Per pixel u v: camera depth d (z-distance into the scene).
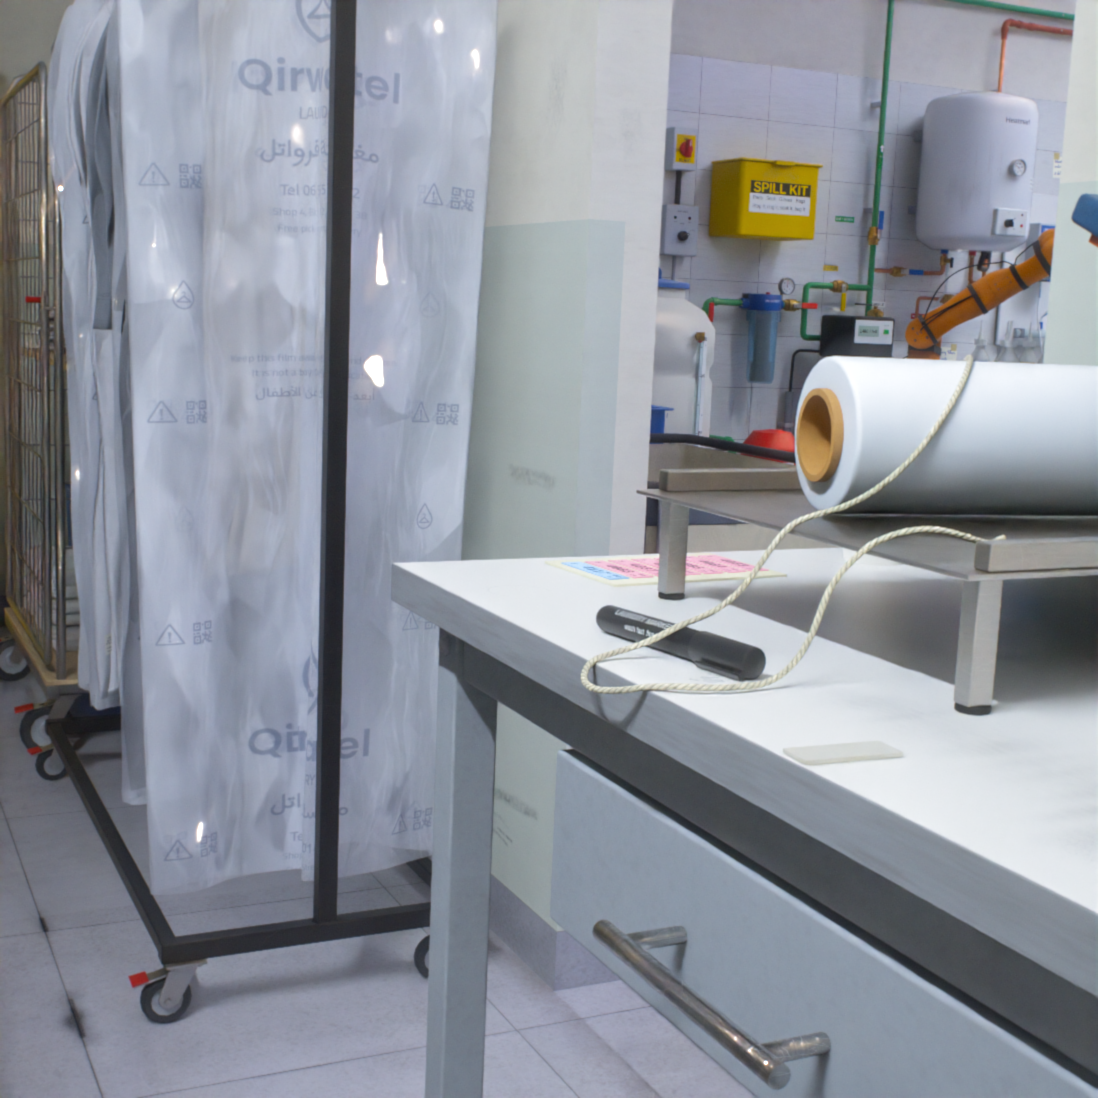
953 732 0.716
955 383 0.893
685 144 5.510
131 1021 2.262
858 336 5.682
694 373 5.049
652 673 0.808
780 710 0.743
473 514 2.667
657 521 2.480
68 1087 2.068
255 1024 2.269
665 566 1.014
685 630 0.841
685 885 0.803
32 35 4.608
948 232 5.766
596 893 0.897
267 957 2.501
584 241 2.251
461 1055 1.136
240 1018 2.286
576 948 2.427
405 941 2.587
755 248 5.799
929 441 0.875
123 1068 2.125
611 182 2.241
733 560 1.175
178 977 2.247
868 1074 0.664
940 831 0.575
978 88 6.121
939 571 0.741
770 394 5.932
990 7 6.045
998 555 0.732
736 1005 0.761
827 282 5.962
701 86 5.593
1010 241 5.771
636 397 2.315
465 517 2.701
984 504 0.914
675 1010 0.816
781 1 5.678
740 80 5.657
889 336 5.742
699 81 5.586
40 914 2.634
